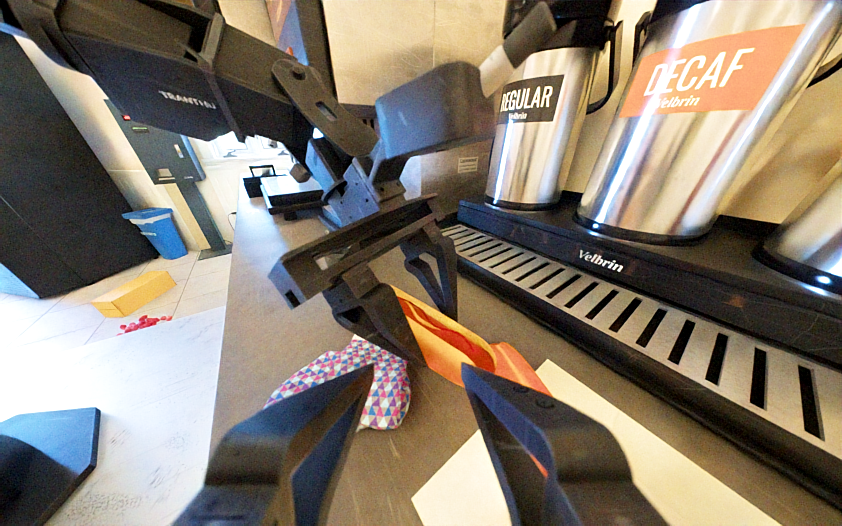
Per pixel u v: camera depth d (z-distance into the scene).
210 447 0.169
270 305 0.313
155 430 0.251
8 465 0.203
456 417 0.185
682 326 0.225
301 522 0.070
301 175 0.176
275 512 0.051
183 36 0.120
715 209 0.239
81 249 1.847
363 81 0.350
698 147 0.215
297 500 0.073
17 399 0.283
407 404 0.188
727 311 0.221
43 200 1.659
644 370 0.198
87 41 0.102
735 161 0.214
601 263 0.298
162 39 0.115
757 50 0.179
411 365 0.228
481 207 0.438
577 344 0.238
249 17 0.430
